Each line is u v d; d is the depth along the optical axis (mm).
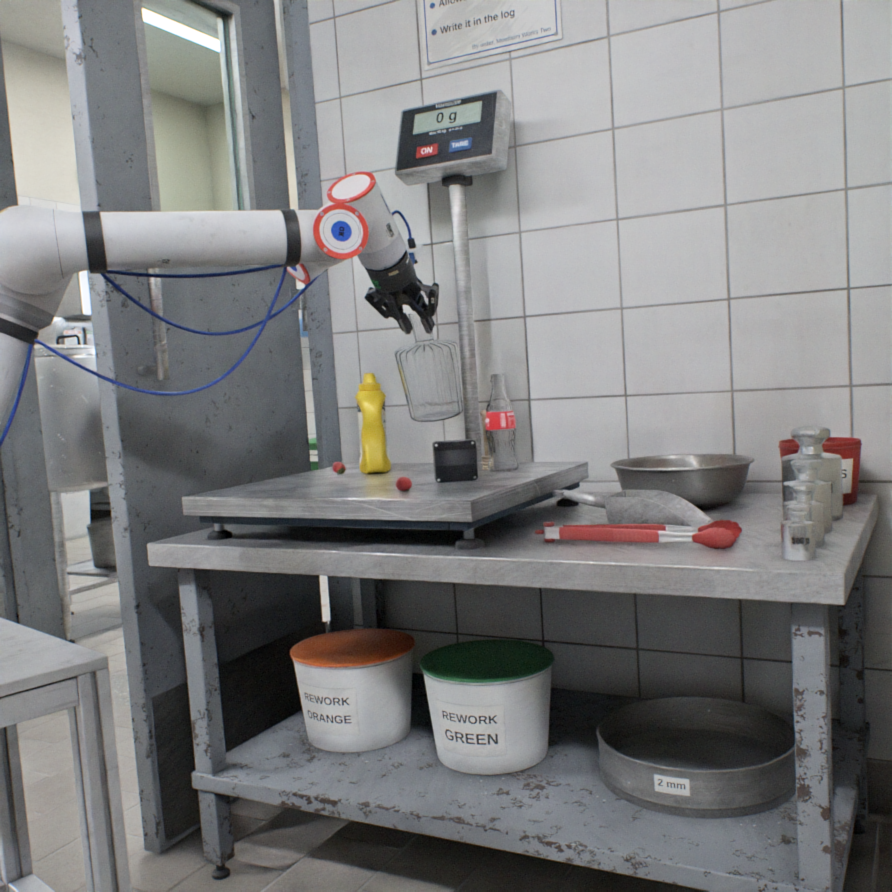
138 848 1743
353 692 1623
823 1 1581
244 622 1929
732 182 1680
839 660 1618
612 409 1829
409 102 1955
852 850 1589
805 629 1116
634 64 1736
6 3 5281
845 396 1635
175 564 1521
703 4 1669
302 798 1494
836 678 1695
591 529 1305
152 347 1705
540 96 1825
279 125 2069
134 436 1661
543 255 1859
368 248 1471
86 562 3709
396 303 1598
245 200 1969
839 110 1588
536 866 1597
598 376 1835
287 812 1854
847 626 1606
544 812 1382
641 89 1735
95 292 1617
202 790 1601
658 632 1838
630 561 1181
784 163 1637
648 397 1794
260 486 1607
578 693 1878
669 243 1743
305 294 2119
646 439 1805
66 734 2354
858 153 1583
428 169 1798
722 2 1654
